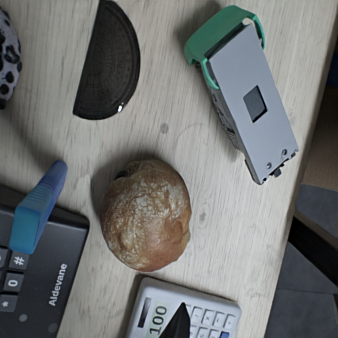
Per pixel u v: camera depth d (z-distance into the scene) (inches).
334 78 21.58
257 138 10.85
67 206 12.16
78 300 13.17
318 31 12.75
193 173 12.98
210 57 10.01
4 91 9.79
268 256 14.76
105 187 12.32
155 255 10.86
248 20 12.03
